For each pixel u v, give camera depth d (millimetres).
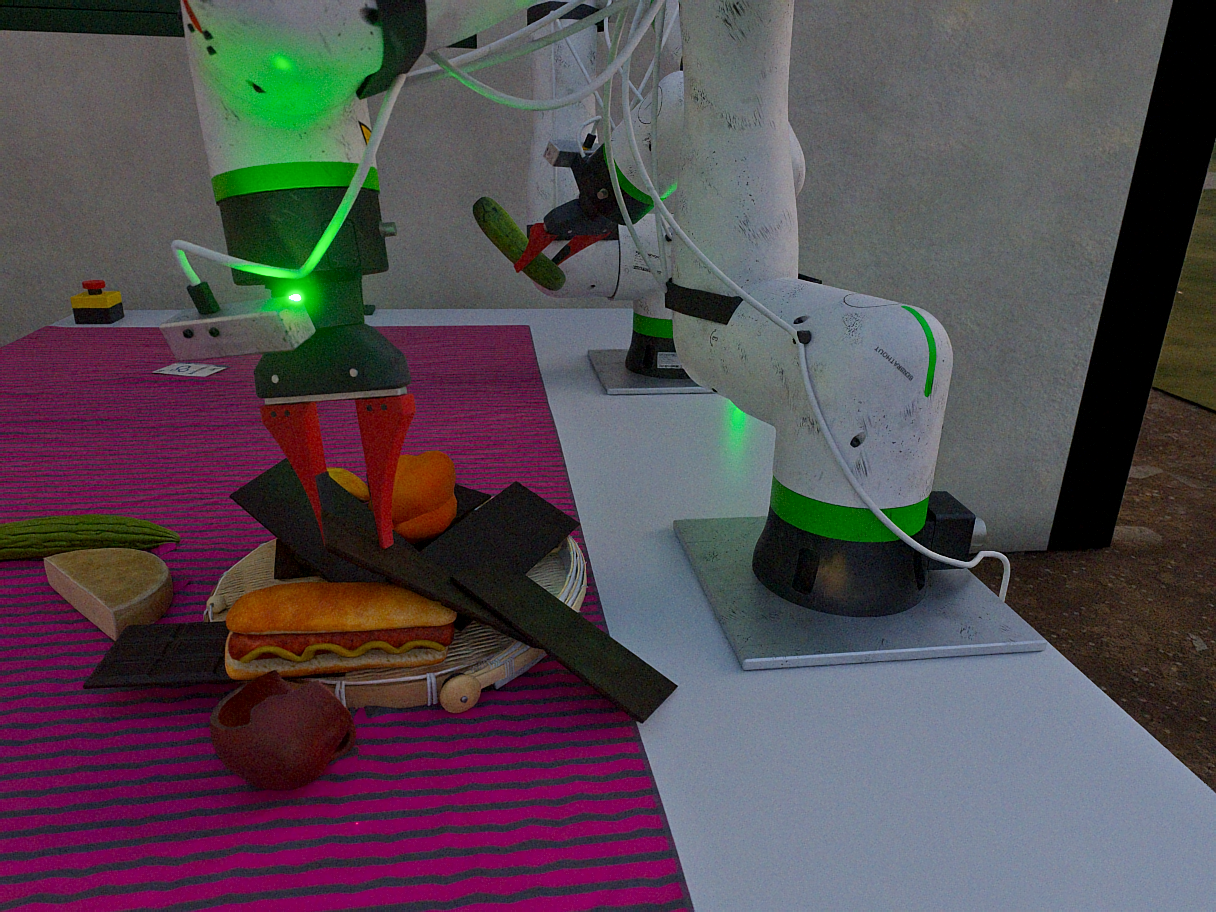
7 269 1842
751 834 507
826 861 489
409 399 573
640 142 990
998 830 515
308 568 718
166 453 1055
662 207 687
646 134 982
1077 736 598
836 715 613
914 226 2070
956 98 1976
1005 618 723
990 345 2208
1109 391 2302
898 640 687
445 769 550
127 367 1412
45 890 457
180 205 1842
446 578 624
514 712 606
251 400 1263
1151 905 467
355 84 479
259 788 529
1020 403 2280
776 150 768
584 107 1271
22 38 1697
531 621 616
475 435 1145
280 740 489
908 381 658
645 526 897
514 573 673
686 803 529
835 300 711
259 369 590
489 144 1880
